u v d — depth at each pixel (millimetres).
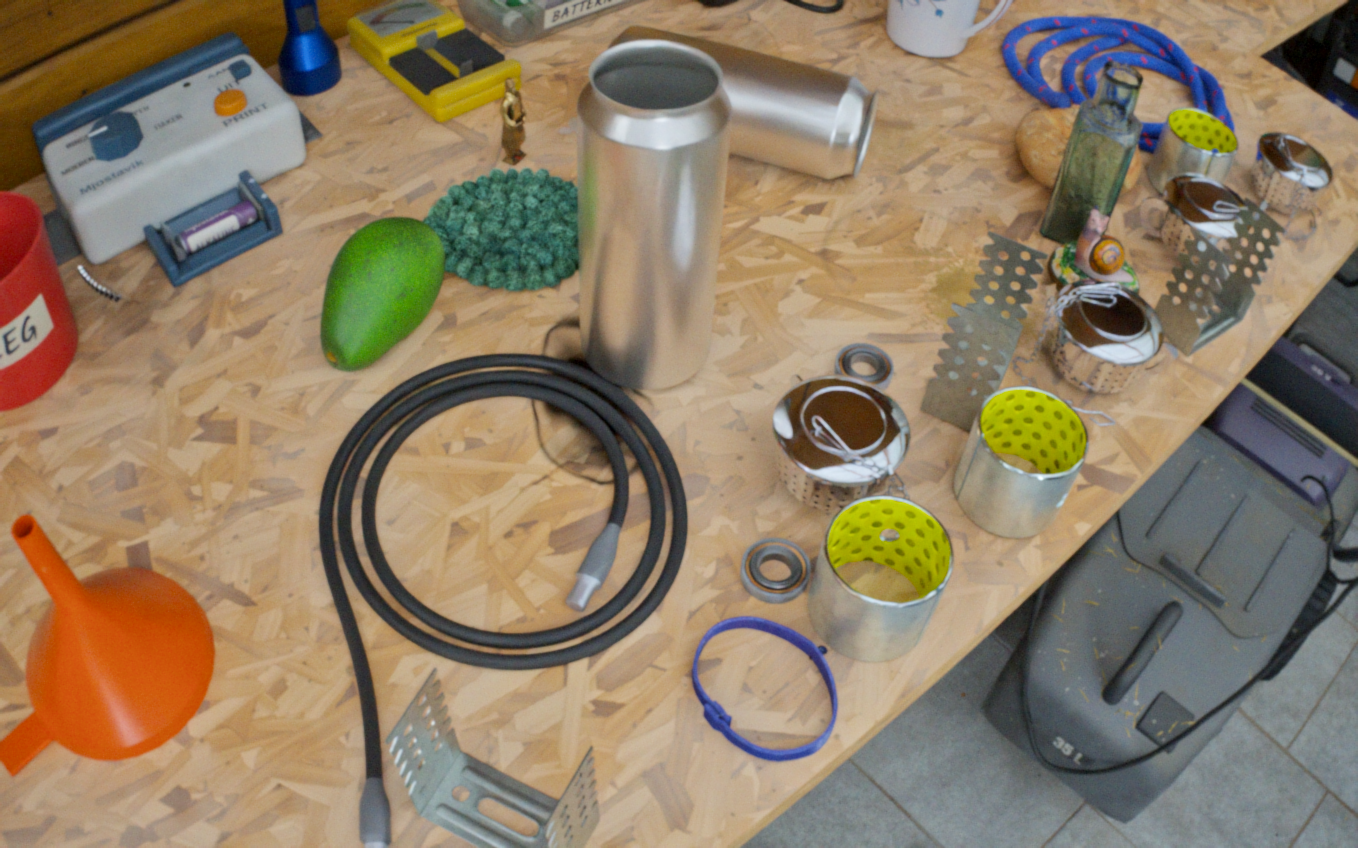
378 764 408
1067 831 1358
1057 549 506
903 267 633
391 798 407
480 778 415
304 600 464
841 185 681
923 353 587
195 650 429
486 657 446
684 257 488
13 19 587
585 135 453
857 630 445
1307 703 1488
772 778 425
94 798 388
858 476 475
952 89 768
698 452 534
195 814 391
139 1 650
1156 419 566
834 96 634
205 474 505
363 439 518
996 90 773
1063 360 560
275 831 391
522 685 446
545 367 558
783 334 590
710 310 536
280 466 512
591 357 549
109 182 575
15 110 627
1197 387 584
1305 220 704
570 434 537
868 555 493
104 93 628
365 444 515
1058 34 818
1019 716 1245
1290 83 842
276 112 627
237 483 503
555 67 755
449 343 572
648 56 475
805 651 461
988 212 674
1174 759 1115
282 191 651
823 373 573
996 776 1414
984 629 478
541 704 441
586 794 369
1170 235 641
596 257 495
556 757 425
